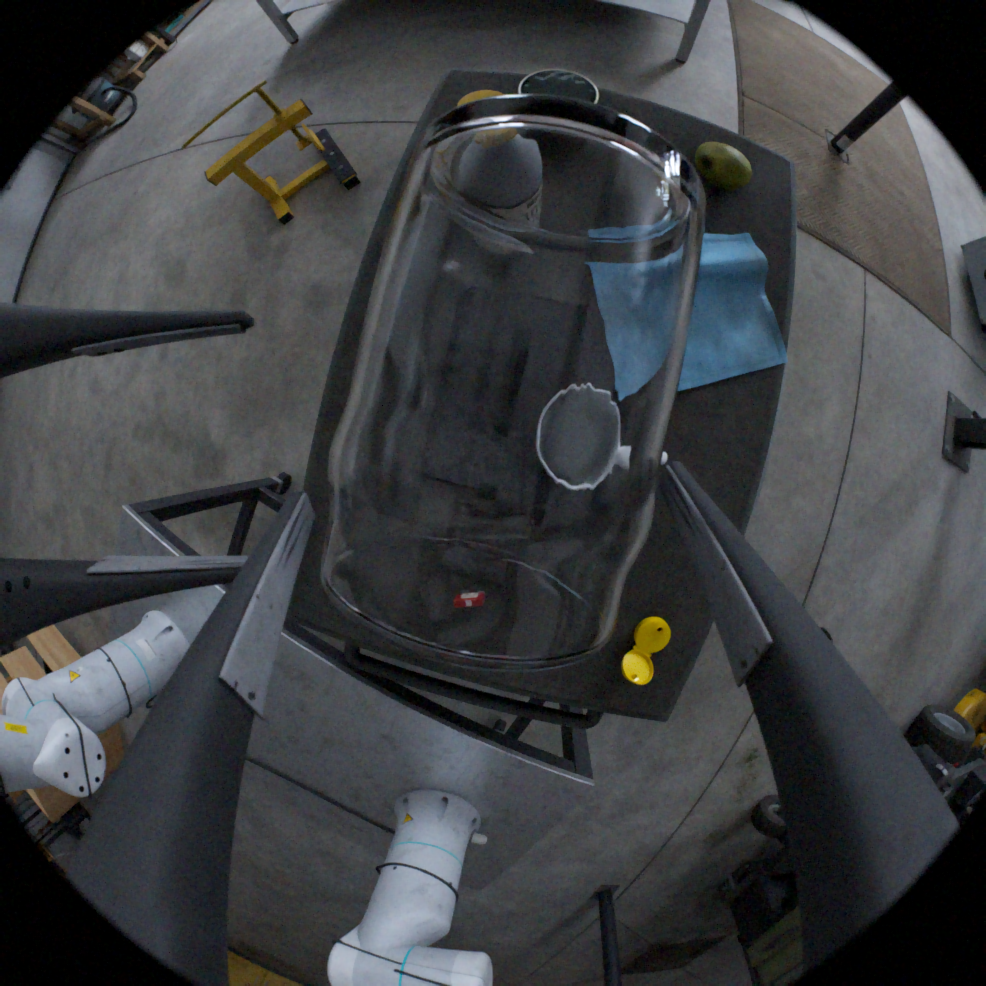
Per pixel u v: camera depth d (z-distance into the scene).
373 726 0.643
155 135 1.197
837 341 1.107
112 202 1.259
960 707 1.101
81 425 1.399
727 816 1.350
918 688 1.205
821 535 1.191
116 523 1.428
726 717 1.294
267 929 1.861
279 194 1.164
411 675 0.554
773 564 1.219
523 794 0.638
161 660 0.595
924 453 1.105
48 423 1.430
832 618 1.218
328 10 1.046
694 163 0.391
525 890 1.484
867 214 0.998
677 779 1.340
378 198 1.187
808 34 0.795
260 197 1.213
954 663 1.168
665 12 0.761
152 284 1.288
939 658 1.178
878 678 1.222
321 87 1.131
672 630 0.462
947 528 1.119
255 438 1.316
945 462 1.092
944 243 0.939
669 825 1.373
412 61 1.093
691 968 1.591
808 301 1.102
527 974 1.656
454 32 1.055
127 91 1.046
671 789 1.348
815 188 1.020
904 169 0.901
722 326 0.415
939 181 0.857
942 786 0.647
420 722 0.633
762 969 0.572
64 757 0.274
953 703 1.186
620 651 0.470
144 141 1.204
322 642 0.678
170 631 0.652
